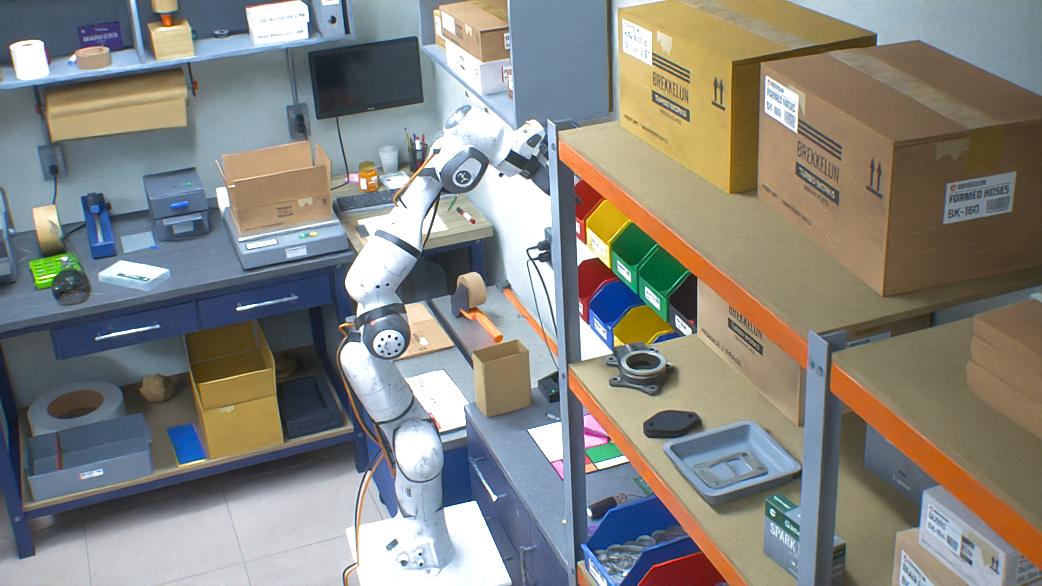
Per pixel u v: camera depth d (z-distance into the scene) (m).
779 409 2.282
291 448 4.691
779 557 1.900
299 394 4.926
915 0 2.153
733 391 2.348
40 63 4.287
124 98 4.445
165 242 4.603
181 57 4.435
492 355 3.480
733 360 2.411
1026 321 1.384
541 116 3.359
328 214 4.507
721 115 1.947
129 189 4.849
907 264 1.644
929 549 1.607
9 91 4.560
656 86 2.118
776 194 1.899
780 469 2.113
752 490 2.057
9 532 4.600
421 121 5.173
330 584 4.261
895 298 1.648
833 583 1.811
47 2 4.453
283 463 4.911
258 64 4.846
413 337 4.172
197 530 4.559
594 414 2.377
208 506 4.685
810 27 2.026
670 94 2.080
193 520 4.613
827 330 1.582
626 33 2.174
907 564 1.631
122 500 4.743
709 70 1.951
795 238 1.824
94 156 4.755
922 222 1.624
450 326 4.261
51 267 4.414
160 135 4.814
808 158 1.783
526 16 3.236
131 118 4.484
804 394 2.211
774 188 1.902
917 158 1.583
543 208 4.163
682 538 2.518
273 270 4.360
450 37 3.755
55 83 4.606
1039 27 1.893
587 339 4.013
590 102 3.395
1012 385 1.375
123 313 4.262
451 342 4.130
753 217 1.896
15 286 4.335
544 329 4.203
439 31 4.005
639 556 2.491
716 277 1.784
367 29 4.947
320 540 4.475
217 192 4.745
